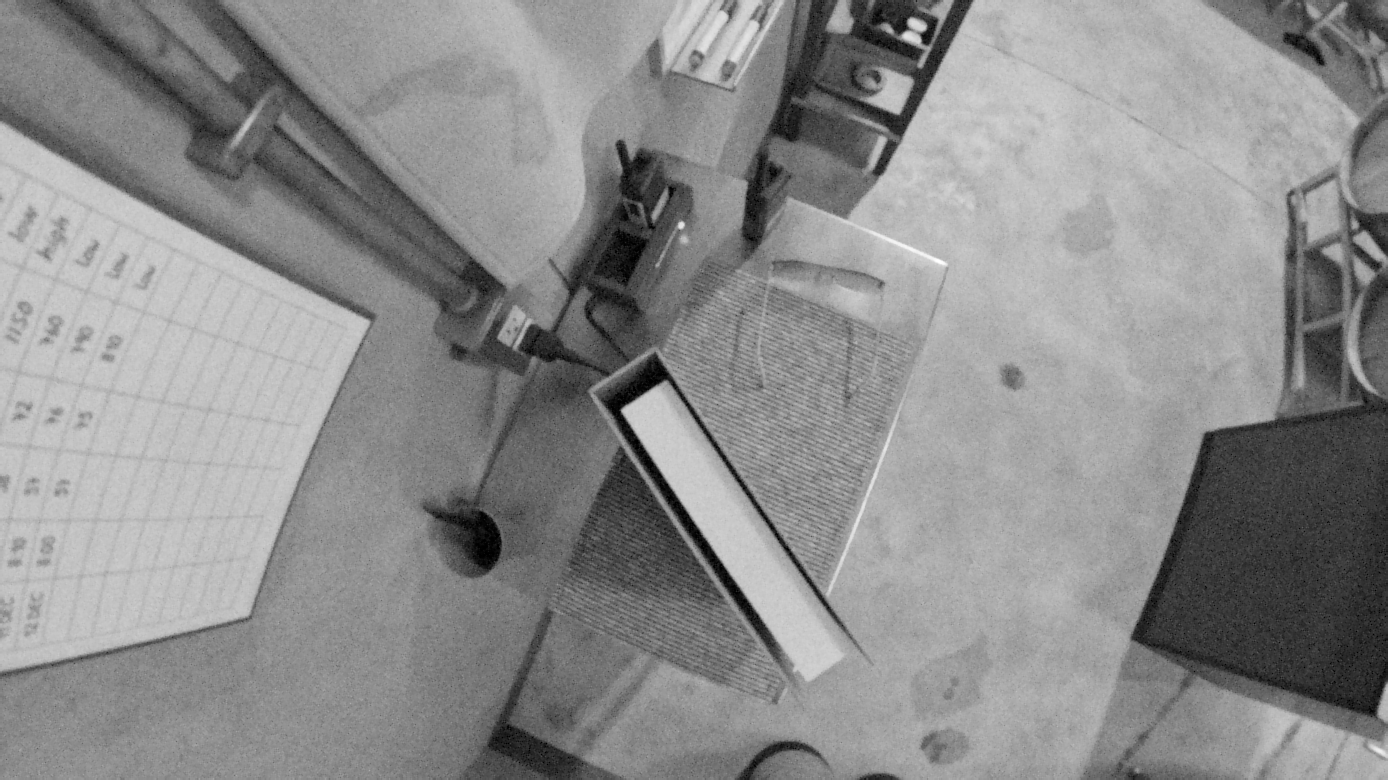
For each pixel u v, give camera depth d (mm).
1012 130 1783
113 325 151
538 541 628
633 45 425
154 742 232
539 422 656
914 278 692
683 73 642
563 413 658
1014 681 1417
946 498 1530
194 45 159
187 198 189
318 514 366
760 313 677
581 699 1419
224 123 170
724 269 689
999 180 1739
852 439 646
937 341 1624
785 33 1253
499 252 367
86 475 152
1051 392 1591
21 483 123
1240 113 1845
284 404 263
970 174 1742
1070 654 1428
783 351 668
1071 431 1566
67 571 147
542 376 667
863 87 1507
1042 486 1533
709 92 894
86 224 128
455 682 828
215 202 204
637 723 1406
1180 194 1745
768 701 586
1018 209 1717
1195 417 1571
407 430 455
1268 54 1942
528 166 331
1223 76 1887
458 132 269
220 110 165
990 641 1444
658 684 1430
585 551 621
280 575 339
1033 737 1378
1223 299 1658
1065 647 1433
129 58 122
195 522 219
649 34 440
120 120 143
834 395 657
